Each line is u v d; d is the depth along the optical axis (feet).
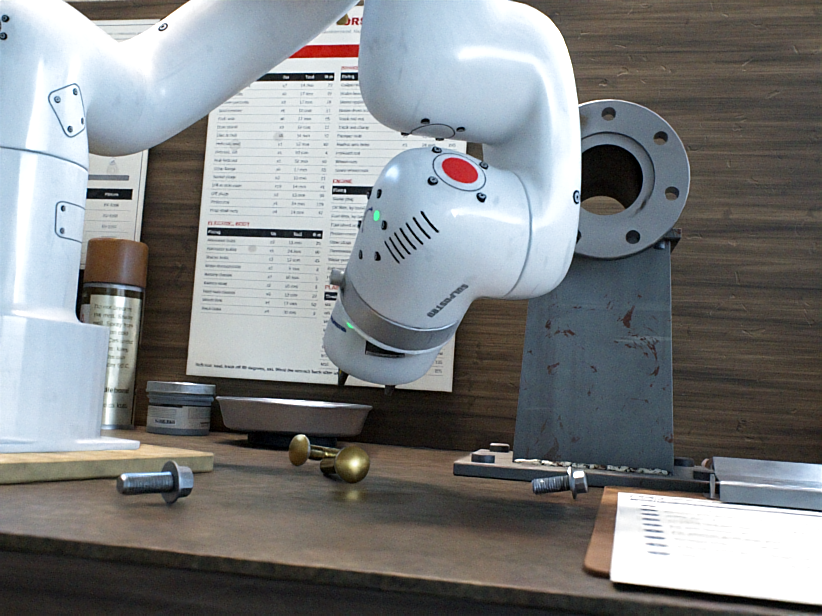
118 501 1.345
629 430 2.178
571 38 3.074
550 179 1.600
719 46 2.972
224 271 3.216
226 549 1.022
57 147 1.735
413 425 3.051
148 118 2.075
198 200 3.291
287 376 3.128
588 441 2.194
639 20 3.034
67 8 1.795
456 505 1.559
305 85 3.230
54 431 1.652
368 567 0.971
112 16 3.438
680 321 2.910
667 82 2.995
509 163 1.693
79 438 1.708
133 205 3.315
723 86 2.957
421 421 3.046
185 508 1.318
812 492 1.755
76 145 1.777
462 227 1.498
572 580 0.972
